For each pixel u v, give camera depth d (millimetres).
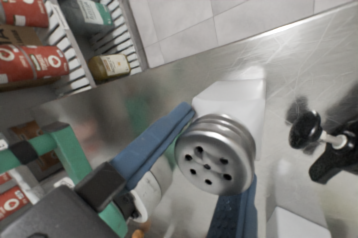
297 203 154
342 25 92
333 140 100
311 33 99
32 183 590
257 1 750
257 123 77
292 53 108
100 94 260
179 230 321
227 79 139
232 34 861
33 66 677
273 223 162
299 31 102
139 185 253
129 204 258
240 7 792
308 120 99
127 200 249
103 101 264
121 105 241
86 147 402
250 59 123
